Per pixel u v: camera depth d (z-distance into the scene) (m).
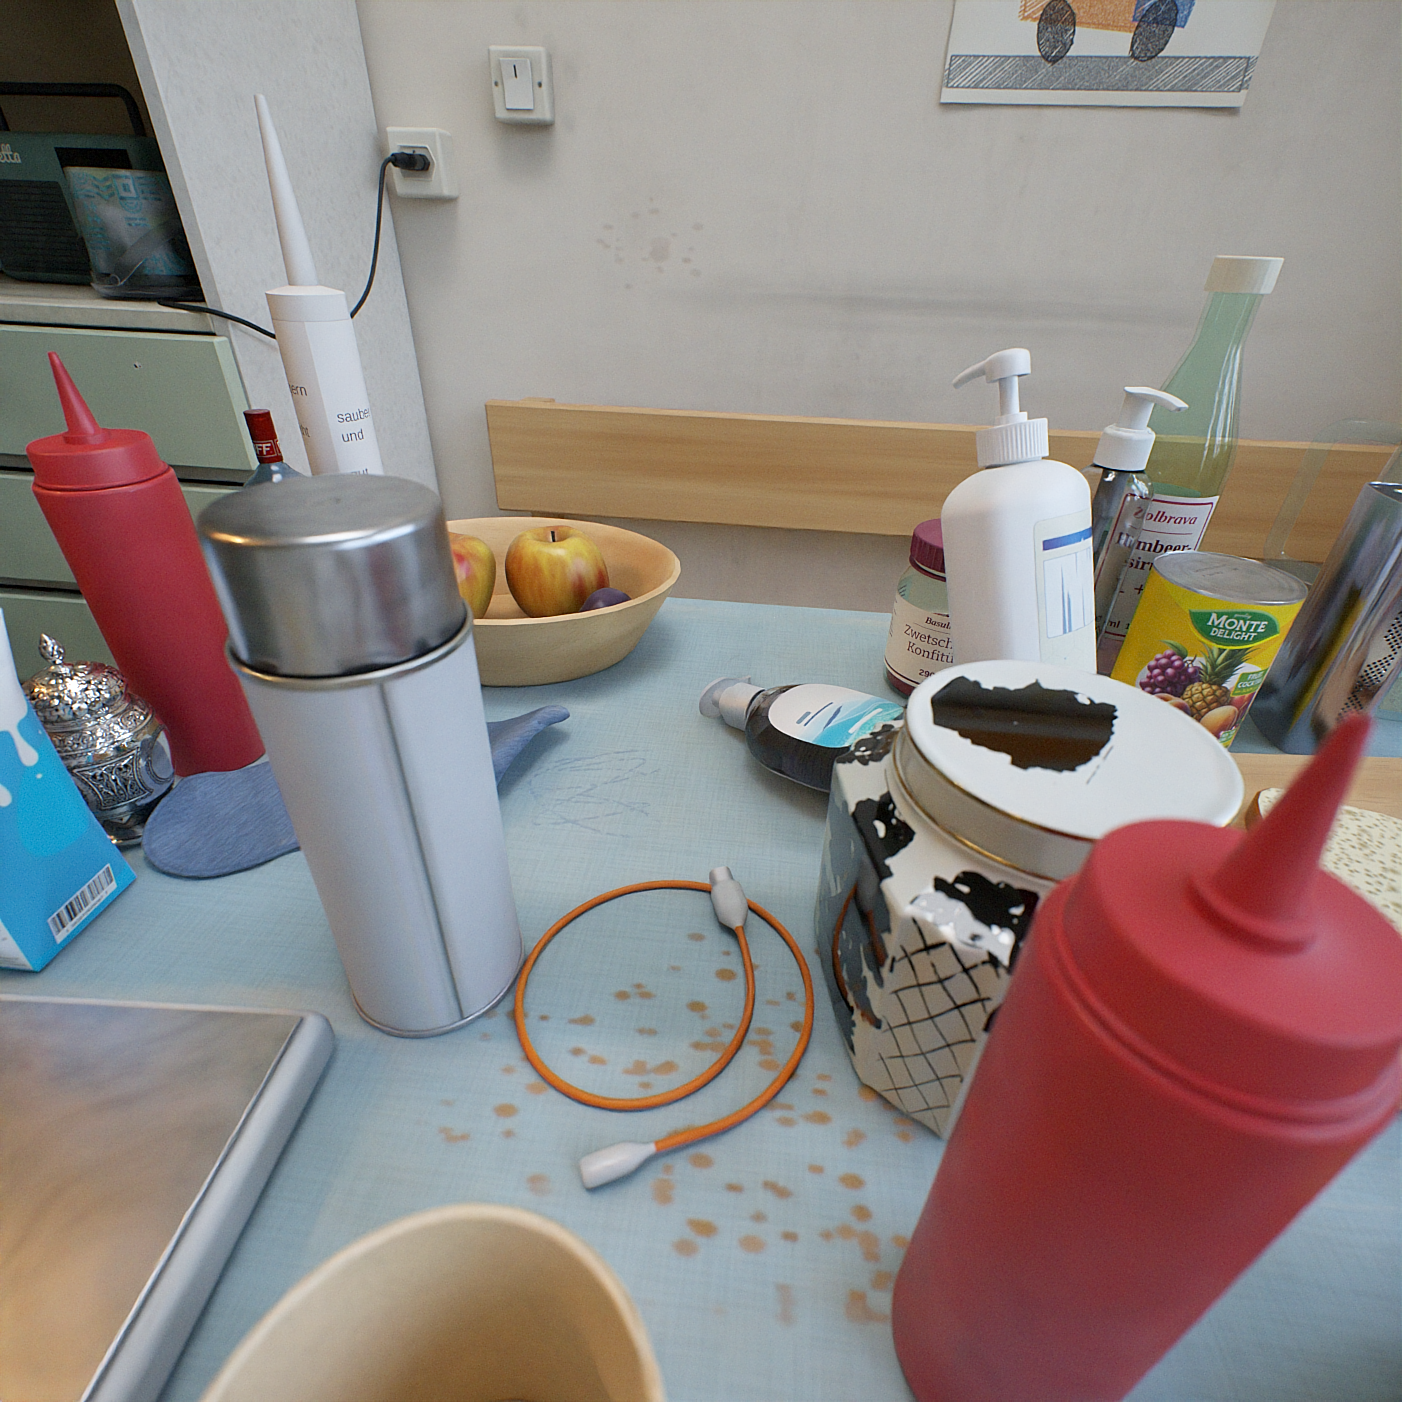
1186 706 0.430
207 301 0.627
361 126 0.798
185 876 0.342
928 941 0.215
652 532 1.059
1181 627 0.415
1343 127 0.750
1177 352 0.869
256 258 0.661
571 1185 0.237
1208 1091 0.104
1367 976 0.104
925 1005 0.226
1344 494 0.876
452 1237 0.150
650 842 0.370
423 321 0.942
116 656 0.362
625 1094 0.262
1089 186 0.796
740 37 0.763
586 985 0.299
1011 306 0.863
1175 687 0.428
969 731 0.236
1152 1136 0.110
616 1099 0.256
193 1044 0.247
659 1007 0.291
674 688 0.495
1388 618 0.396
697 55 0.775
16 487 0.720
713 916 0.331
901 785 0.239
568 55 0.786
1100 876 0.119
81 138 0.713
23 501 0.727
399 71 0.810
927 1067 0.238
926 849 0.226
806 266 0.864
